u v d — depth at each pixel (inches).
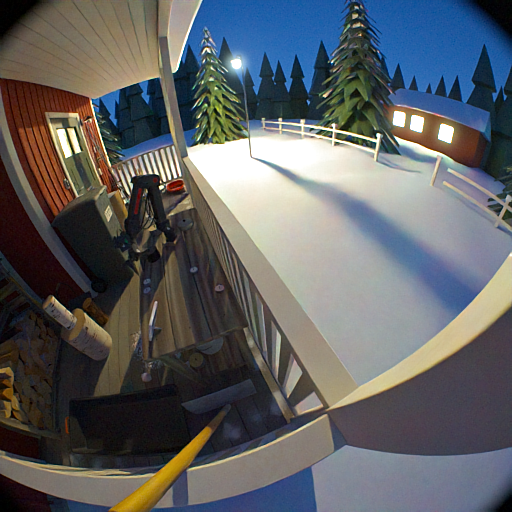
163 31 31.37
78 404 33.33
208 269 34.53
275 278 20.78
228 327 26.02
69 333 39.09
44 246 45.12
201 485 7.44
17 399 17.92
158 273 34.82
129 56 44.99
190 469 8.38
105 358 48.75
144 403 39.22
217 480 7.83
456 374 2.37
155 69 76.32
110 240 60.54
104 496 4.79
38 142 34.18
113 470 20.38
